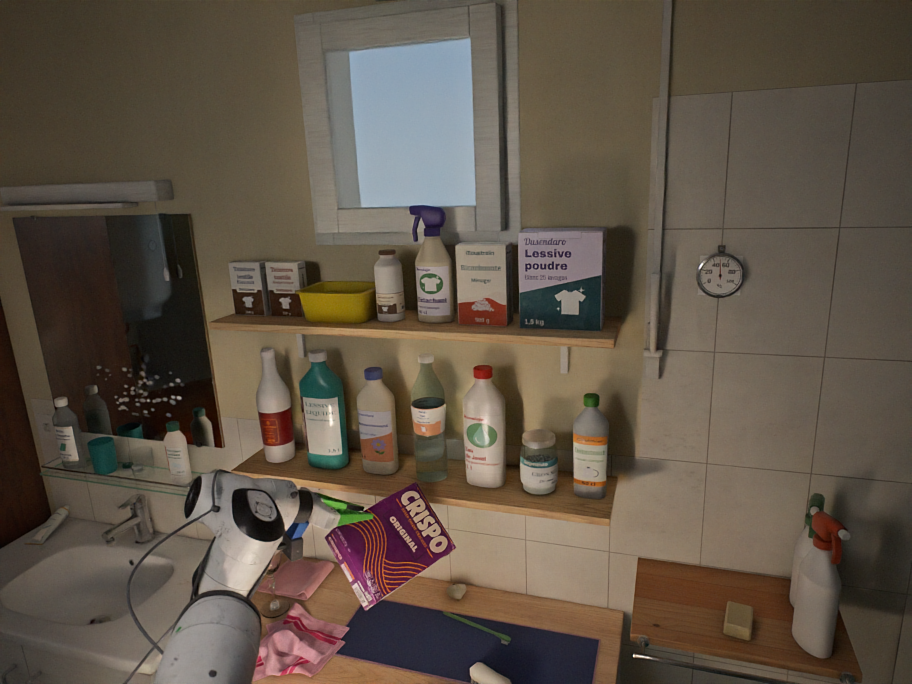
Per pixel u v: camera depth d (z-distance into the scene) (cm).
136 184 157.4
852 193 116.5
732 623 122.5
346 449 154.6
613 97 124.6
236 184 155.9
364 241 148.9
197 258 165.3
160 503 193.4
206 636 74.9
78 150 167.9
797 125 116.3
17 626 156.6
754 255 124.3
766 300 125.7
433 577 168.9
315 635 147.8
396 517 130.0
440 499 138.9
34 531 199.0
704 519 141.6
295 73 143.6
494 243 129.4
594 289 121.9
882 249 117.3
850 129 114.0
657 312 127.5
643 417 139.7
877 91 111.3
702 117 120.7
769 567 139.9
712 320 129.9
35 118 169.5
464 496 138.7
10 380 194.7
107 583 190.8
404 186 139.0
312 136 141.4
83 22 157.1
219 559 99.4
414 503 132.8
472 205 135.2
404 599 160.5
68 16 158.0
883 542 131.0
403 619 152.9
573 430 134.0
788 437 131.4
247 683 74.9
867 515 130.6
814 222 119.6
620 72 123.1
